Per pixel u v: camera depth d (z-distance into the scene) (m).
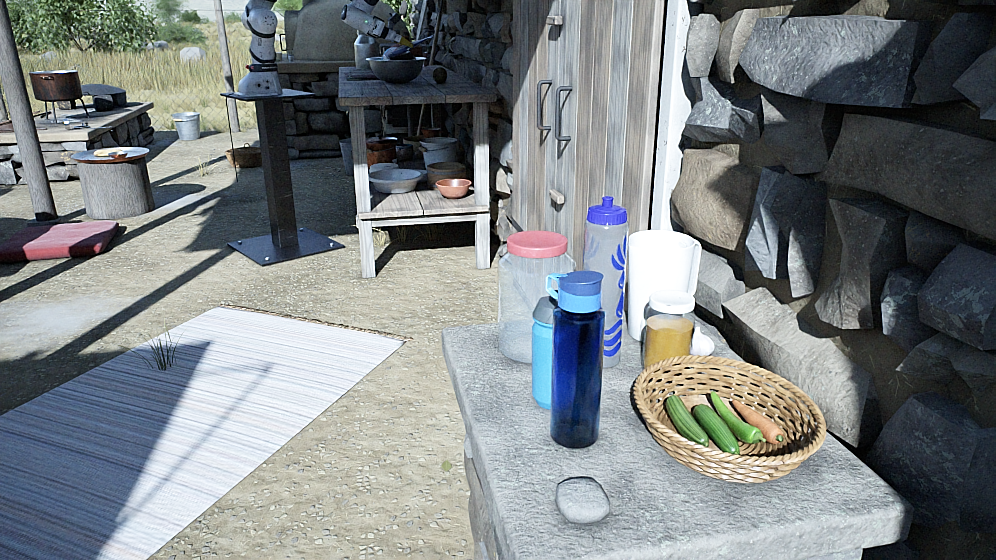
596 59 1.870
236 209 4.364
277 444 1.973
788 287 1.226
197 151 6.217
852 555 0.917
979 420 0.862
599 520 0.840
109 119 5.572
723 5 1.361
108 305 2.930
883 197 0.989
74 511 1.710
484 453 0.990
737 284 1.362
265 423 2.074
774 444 0.993
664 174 1.573
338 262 3.426
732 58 1.259
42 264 3.415
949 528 0.920
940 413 0.874
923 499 0.926
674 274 1.249
